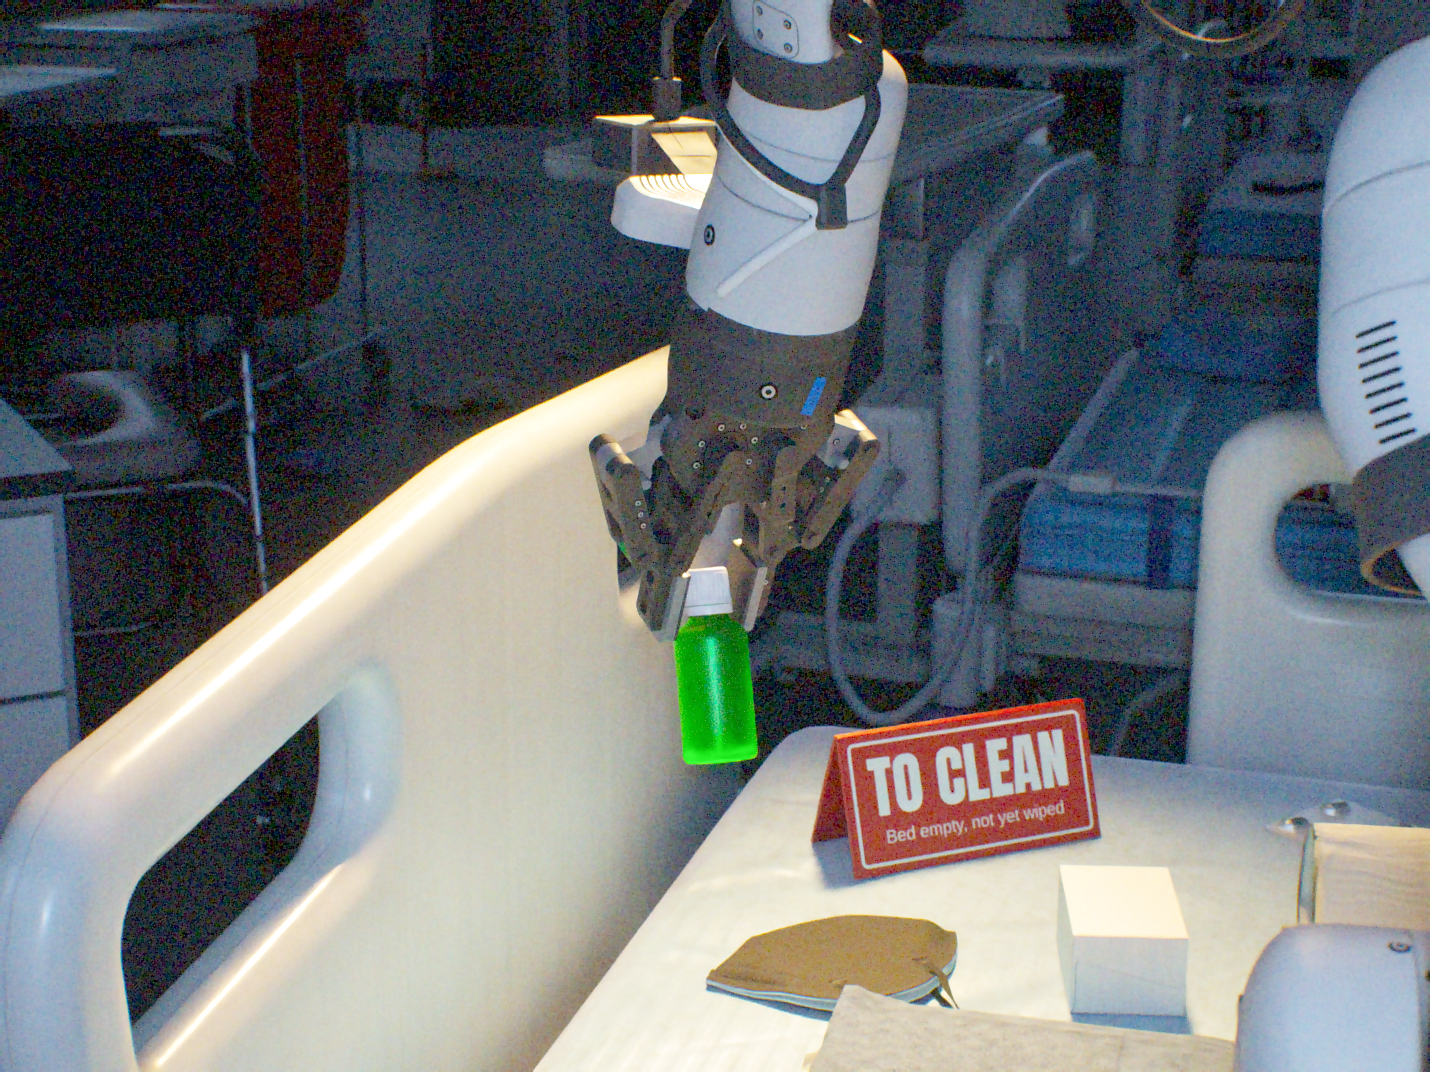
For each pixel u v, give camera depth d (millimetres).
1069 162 3230
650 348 6309
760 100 967
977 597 2842
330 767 1180
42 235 2954
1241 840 1547
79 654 4037
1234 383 3205
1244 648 1701
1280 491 1666
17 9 5230
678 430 1046
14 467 1669
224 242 3046
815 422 1078
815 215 974
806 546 1117
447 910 1259
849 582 4443
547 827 1399
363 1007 1165
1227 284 4549
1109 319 6707
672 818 1643
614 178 2896
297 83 5436
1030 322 2966
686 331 1031
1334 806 1587
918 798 1503
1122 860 1516
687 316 1029
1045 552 2727
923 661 3720
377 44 10403
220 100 5155
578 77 11086
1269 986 571
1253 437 1664
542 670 1368
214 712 998
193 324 3562
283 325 5962
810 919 1433
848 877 1491
